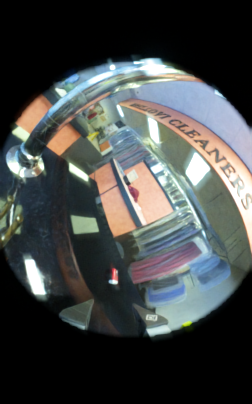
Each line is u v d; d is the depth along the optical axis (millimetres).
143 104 1615
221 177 664
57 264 78
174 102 1038
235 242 1040
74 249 123
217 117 553
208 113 639
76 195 201
